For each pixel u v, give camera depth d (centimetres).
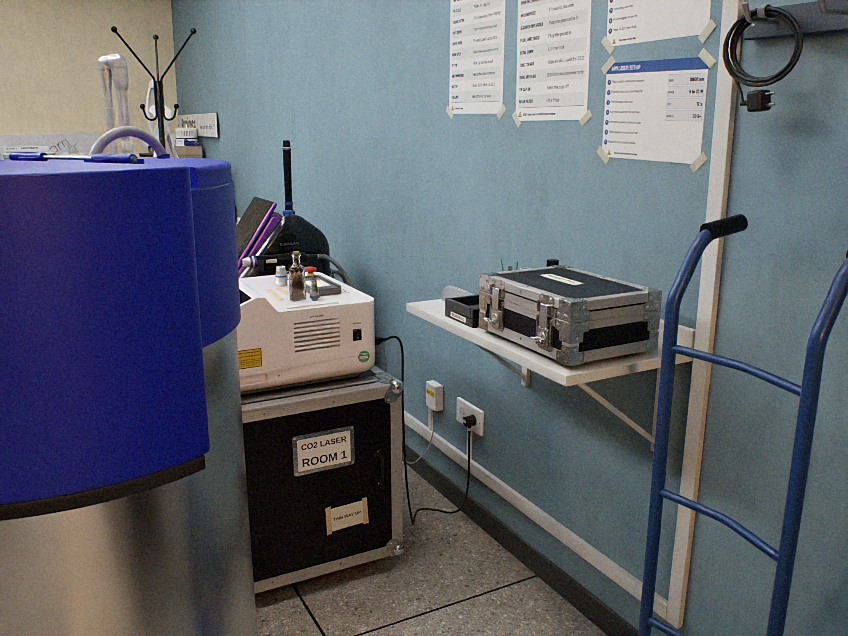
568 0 178.7
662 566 172.5
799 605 140.0
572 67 180.5
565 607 203.3
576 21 177.1
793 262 133.6
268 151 407.2
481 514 242.8
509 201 210.8
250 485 192.5
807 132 128.1
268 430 191.6
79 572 87.8
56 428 76.7
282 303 200.8
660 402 134.2
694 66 147.9
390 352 294.5
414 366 276.9
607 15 167.9
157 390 82.5
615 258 175.2
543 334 146.9
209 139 529.5
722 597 157.1
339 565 210.7
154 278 80.0
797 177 130.9
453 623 196.8
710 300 149.6
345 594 209.0
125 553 90.5
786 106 131.1
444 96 235.6
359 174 301.5
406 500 262.4
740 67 132.6
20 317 72.9
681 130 153.0
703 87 146.7
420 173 255.6
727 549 154.6
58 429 76.8
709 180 146.3
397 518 216.7
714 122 143.5
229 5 445.8
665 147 157.4
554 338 145.9
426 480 276.2
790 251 133.9
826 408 130.9
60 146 577.8
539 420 210.1
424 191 254.5
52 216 72.3
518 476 222.9
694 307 155.6
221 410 101.8
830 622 134.3
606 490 187.5
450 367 252.5
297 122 360.3
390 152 274.2
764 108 127.8
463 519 249.7
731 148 142.4
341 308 199.8
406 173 264.8
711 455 155.9
